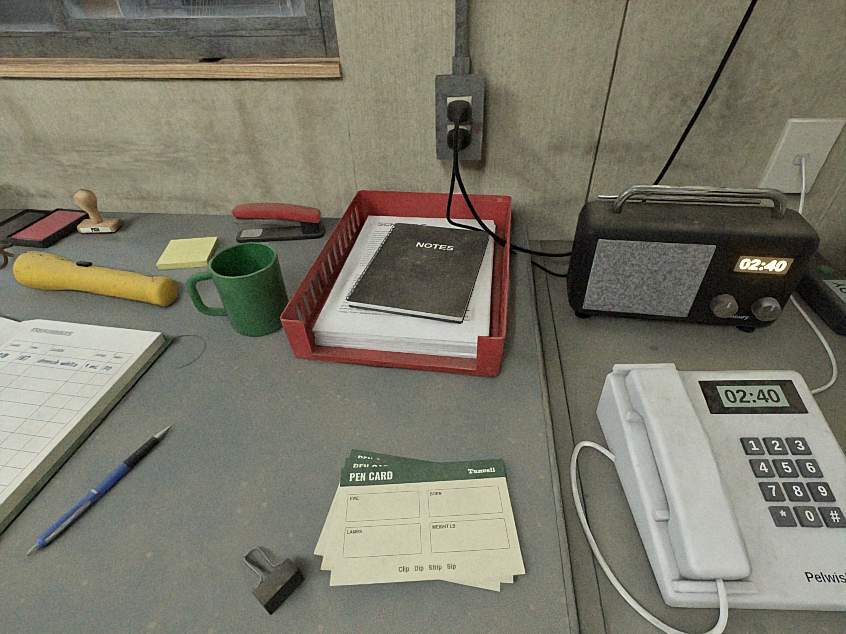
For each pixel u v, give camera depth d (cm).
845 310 61.9
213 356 58.6
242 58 75.6
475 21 65.8
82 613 36.9
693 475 39.5
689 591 37.4
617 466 48.0
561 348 63.1
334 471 45.4
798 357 60.4
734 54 65.0
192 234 83.1
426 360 56.1
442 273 63.9
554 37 65.9
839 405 54.4
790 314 66.8
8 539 41.7
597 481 48.0
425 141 76.8
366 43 69.0
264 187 85.4
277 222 79.0
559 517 41.7
